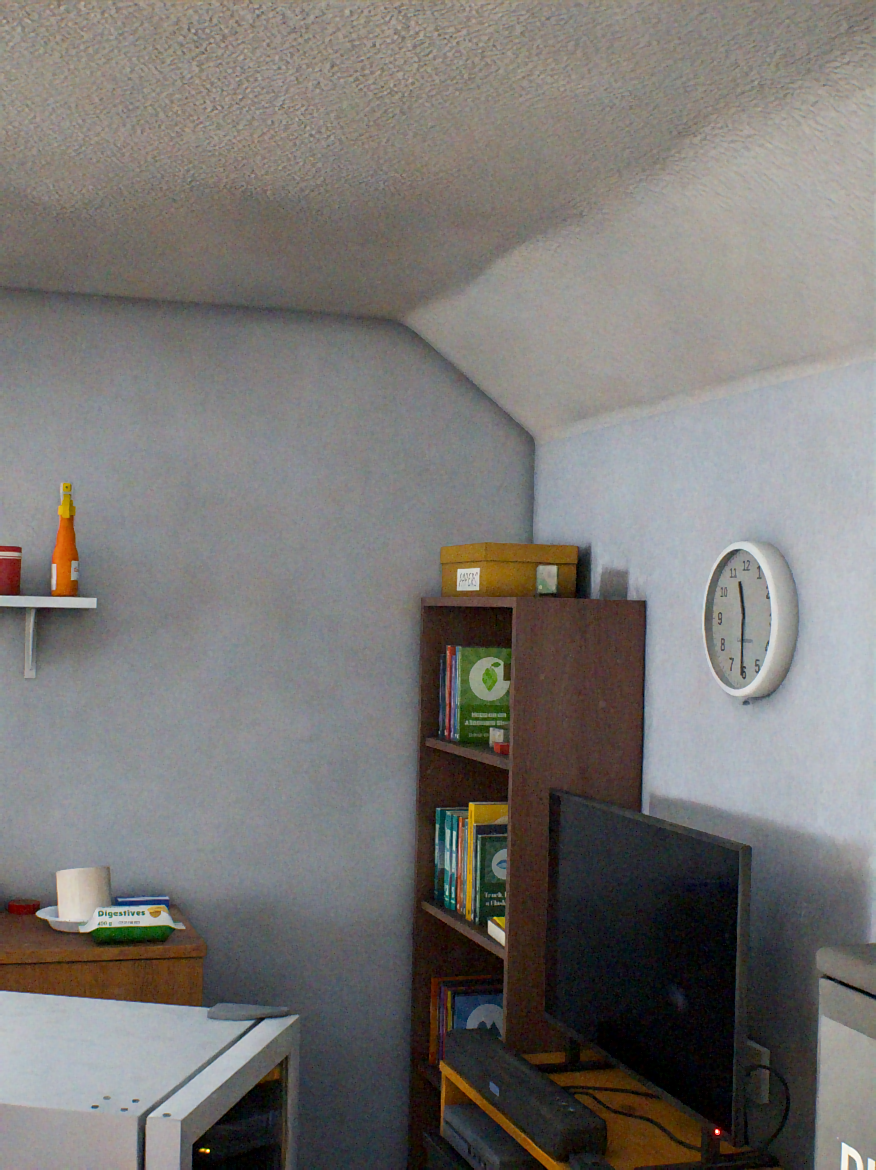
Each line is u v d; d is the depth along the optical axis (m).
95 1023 2.128
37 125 2.093
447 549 3.377
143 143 2.168
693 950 2.287
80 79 1.904
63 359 3.236
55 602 3.053
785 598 2.442
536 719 2.899
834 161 1.945
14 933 2.956
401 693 3.450
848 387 2.325
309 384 3.393
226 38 1.757
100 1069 1.917
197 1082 1.877
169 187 2.397
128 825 3.269
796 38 1.712
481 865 3.152
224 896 3.328
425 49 1.779
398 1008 3.442
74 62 1.844
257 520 3.356
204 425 3.324
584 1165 2.214
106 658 3.258
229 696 3.335
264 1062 2.043
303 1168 3.374
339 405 3.413
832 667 2.347
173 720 3.299
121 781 3.265
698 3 1.621
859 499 2.290
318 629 3.395
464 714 3.303
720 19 1.664
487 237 2.675
